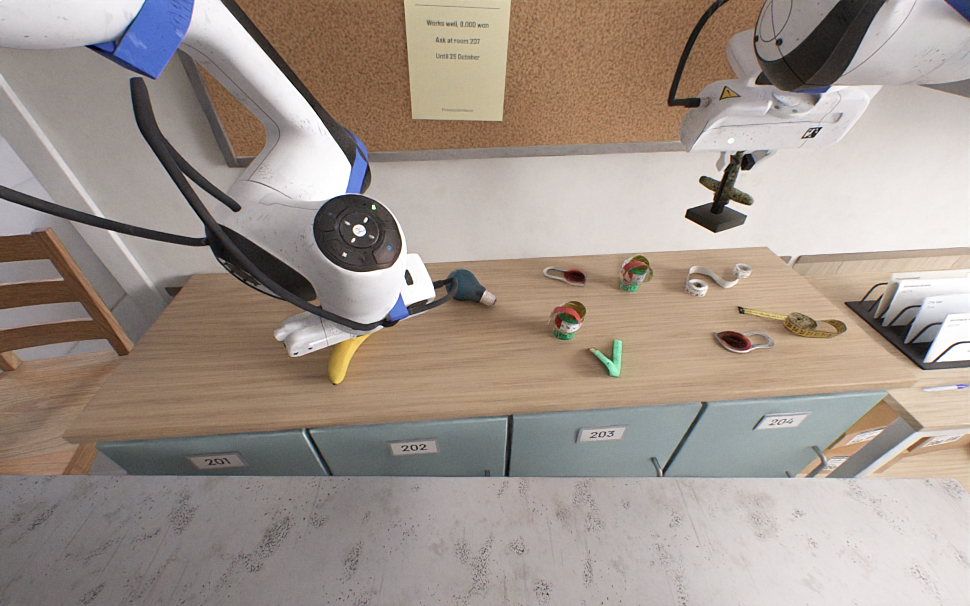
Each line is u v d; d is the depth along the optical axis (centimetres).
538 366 61.8
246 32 28.9
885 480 45.9
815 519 42.7
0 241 109.9
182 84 59.2
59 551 41.2
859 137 72.2
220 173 68.4
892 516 42.9
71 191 67.4
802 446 71.9
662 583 38.5
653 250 85.9
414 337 66.9
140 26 23.0
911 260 93.0
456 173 71.4
